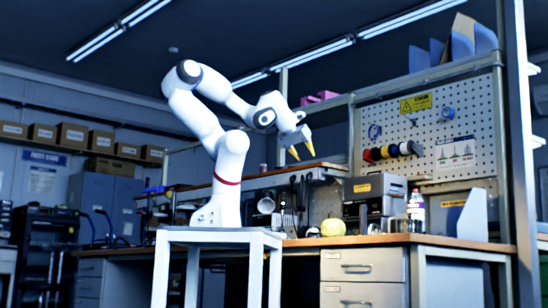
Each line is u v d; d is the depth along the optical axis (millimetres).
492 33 3061
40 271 6385
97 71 7276
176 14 5672
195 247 2547
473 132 2753
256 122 2589
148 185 7429
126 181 7270
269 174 3475
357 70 6954
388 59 6594
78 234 6703
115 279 4044
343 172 3281
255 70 7056
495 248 2441
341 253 2394
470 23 3146
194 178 8432
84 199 6906
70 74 7414
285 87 3978
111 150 7447
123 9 5605
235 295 4060
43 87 7273
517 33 2683
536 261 2484
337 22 5726
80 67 7160
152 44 6400
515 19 2702
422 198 2663
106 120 7575
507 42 2713
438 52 3191
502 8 2804
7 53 6794
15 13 5766
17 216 6608
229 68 7028
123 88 7879
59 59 6924
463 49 3108
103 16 5767
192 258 2539
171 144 8280
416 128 3006
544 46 6115
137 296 4124
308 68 6943
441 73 2953
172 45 6409
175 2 5431
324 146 8350
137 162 7756
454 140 2822
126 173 7359
